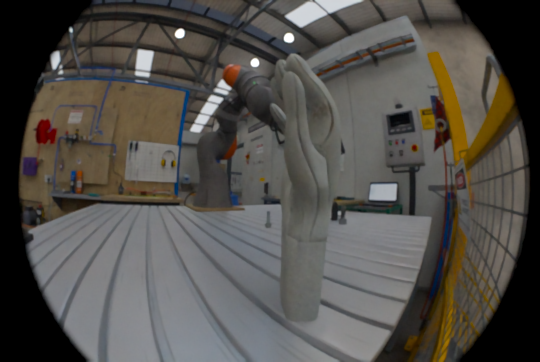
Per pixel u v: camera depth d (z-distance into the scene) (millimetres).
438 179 1172
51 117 719
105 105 1247
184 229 456
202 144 920
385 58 1502
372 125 1731
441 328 212
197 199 917
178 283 169
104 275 130
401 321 592
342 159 2038
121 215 500
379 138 1671
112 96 1288
